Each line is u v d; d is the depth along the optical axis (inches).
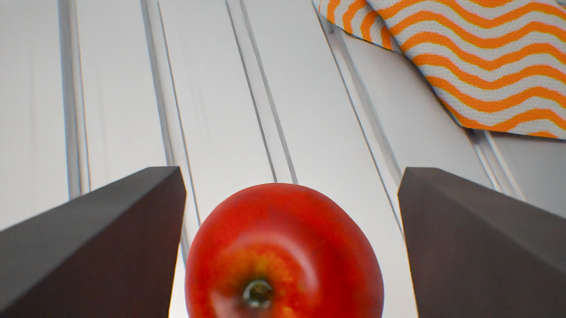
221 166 9.34
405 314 7.96
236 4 11.84
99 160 9.52
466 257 2.65
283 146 9.68
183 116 9.89
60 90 10.33
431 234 3.28
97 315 2.20
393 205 9.32
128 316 2.65
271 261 5.80
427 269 3.36
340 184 9.06
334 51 11.06
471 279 2.58
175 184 3.81
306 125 9.66
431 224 3.28
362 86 10.09
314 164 9.27
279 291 5.82
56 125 9.94
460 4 9.63
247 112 9.86
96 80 10.41
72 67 11.20
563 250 1.99
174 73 10.39
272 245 5.78
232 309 5.86
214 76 10.31
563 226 2.33
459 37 9.49
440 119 9.59
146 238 3.00
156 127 9.80
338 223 6.21
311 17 10.93
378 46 10.47
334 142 9.46
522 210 2.62
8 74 10.59
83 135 10.35
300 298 5.63
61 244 2.05
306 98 9.95
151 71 10.45
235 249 5.88
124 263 2.58
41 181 9.37
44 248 2.00
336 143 9.45
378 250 8.46
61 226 2.31
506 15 9.57
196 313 6.03
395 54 10.35
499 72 9.31
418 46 9.56
